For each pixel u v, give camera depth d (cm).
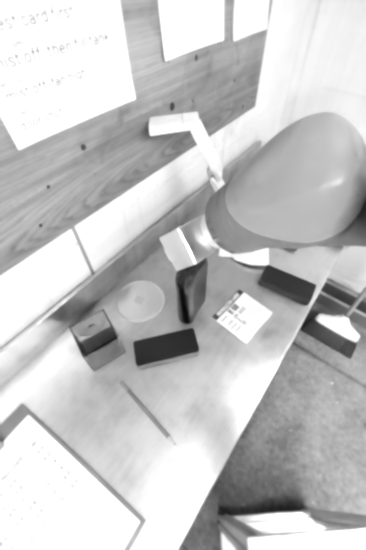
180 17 51.0
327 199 26.2
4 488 46.5
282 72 98.8
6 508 44.9
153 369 60.0
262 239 33.9
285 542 50.8
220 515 106.7
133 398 55.7
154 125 54.0
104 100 46.2
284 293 71.7
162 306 69.7
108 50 43.0
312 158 25.8
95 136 48.4
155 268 77.5
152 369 60.0
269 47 83.9
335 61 98.3
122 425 53.2
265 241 34.1
